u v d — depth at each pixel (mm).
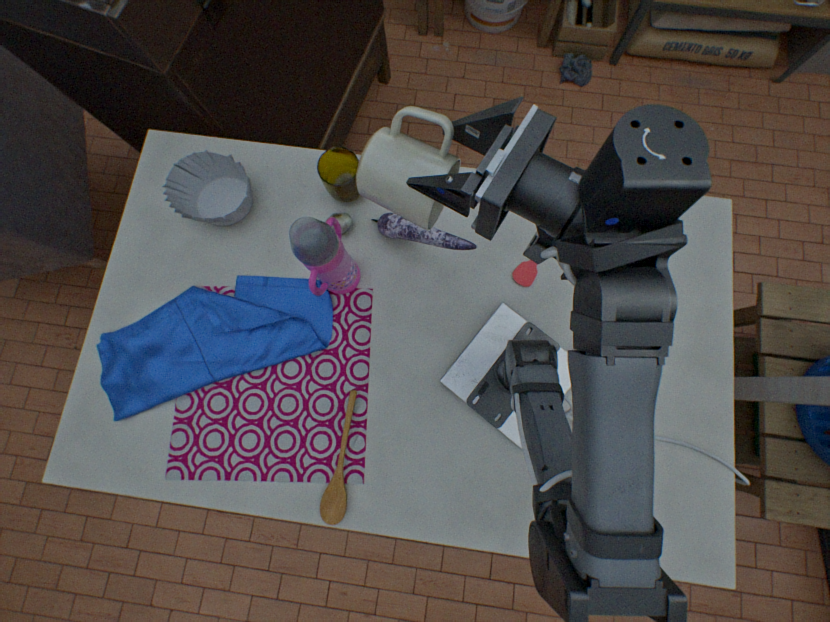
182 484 661
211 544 1340
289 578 1317
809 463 939
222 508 653
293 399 685
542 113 326
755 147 1603
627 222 273
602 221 273
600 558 278
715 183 1574
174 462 667
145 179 769
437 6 1578
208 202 758
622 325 274
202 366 682
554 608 310
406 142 404
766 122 1623
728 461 660
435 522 646
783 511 919
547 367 521
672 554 634
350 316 712
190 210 729
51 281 1523
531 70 1682
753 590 1297
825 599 1290
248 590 1312
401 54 1703
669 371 689
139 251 741
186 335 704
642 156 240
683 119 248
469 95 1663
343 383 690
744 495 1352
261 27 848
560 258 317
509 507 649
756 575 1305
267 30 868
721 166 1588
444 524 645
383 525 646
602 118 1634
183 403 686
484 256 732
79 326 1488
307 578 1317
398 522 647
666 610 279
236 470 664
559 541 340
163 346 698
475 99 1658
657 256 293
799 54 1617
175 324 710
